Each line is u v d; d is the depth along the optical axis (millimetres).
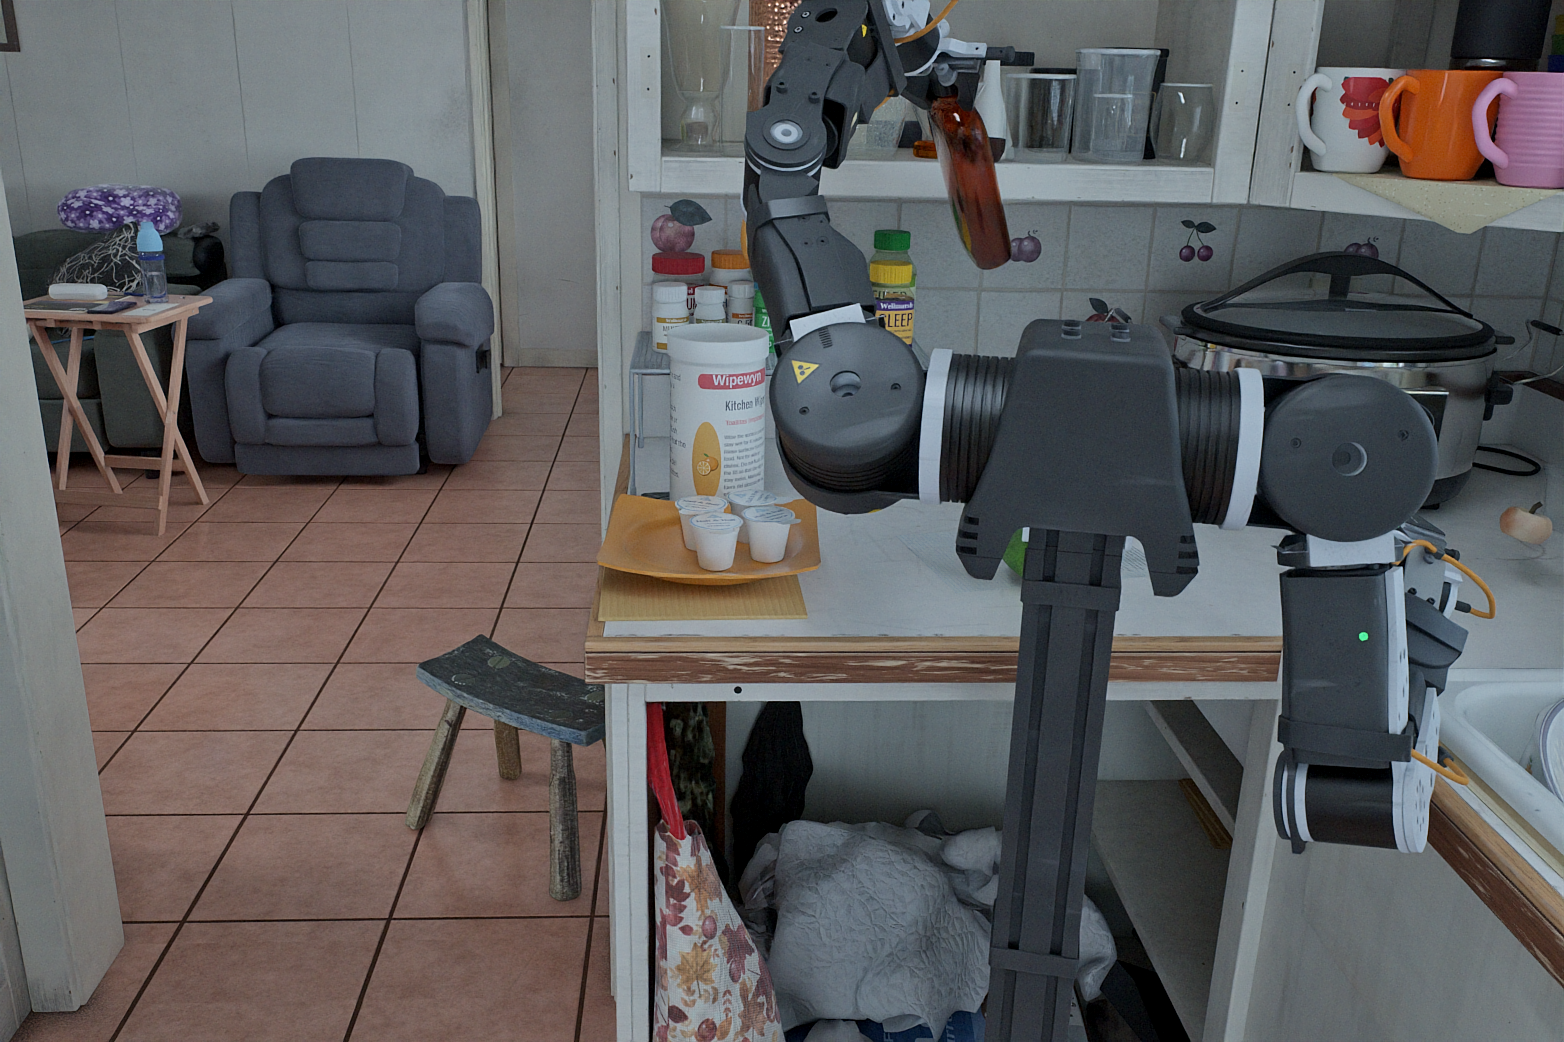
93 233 4888
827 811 2040
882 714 1991
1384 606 829
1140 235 1778
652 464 1692
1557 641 1233
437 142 5059
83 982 2076
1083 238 1776
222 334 4416
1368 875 1121
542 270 6191
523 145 6007
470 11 4900
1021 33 1689
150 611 3517
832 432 856
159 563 3840
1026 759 942
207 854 2475
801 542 1351
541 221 6119
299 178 4731
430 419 4537
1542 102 1258
